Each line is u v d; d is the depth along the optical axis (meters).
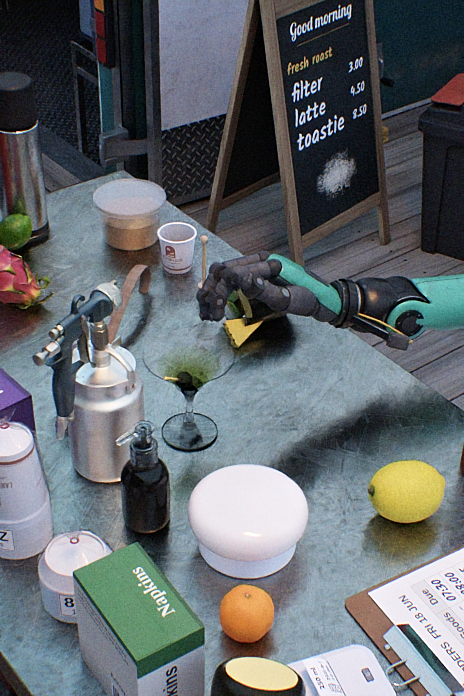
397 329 1.500
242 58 3.009
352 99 3.237
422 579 1.283
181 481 1.410
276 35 2.932
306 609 1.250
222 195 3.354
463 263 3.465
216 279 1.416
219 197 3.348
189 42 3.356
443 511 1.378
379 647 1.207
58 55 4.686
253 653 1.201
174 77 3.390
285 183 3.103
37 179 1.814
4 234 1.798
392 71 4.168
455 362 3.051
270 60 2.943
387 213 3.489
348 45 3.166
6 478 1.235
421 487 1.318
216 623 1.232
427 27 4.170
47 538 1.316
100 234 1.883
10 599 1.253
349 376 1.588
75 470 1.422
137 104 3.505
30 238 1.863
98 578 1.109
